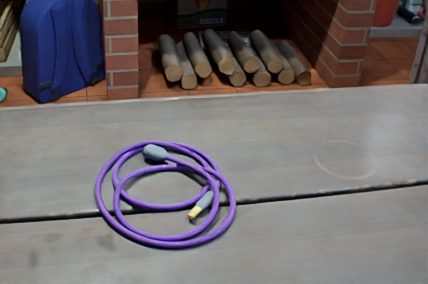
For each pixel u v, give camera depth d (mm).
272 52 2135
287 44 2337
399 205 437
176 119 544
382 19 2562
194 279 371
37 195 442
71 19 1896
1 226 410
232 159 489
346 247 396
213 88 2126
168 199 442
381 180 465
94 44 2032
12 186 451
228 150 501
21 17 1891
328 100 582
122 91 1996
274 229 413
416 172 475
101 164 480
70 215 427
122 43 1885
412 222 419
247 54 2099
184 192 449
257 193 449
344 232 410
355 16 1953
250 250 394
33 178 461
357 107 571
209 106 566
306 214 428
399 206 436
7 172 467
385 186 462
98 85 2132
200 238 398
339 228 414
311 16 2279
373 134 527
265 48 2176
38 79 1938
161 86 2133
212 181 441
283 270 378
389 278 369
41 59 1894
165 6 2779
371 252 392
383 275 372
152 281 368
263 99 581
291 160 489
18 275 369
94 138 514
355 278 370
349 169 478
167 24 2666
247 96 586
